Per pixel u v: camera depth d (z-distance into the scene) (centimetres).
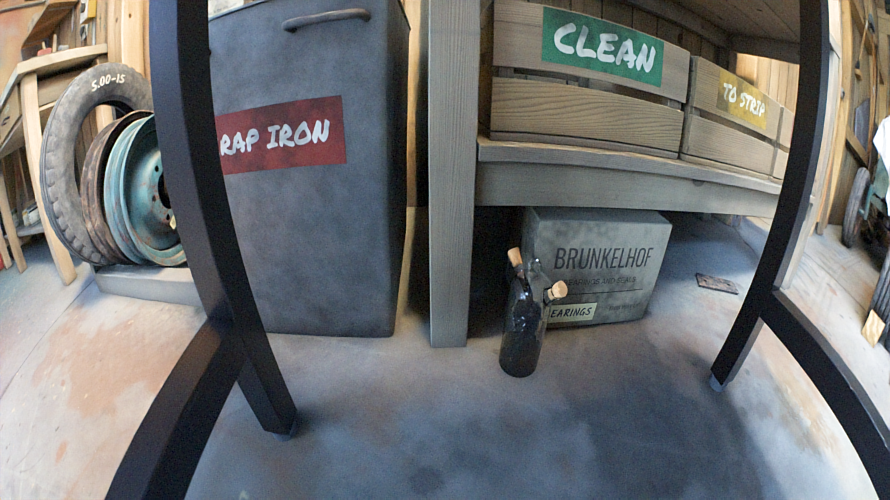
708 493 26.2
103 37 63.7
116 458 23.8
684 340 54.6
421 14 87.0
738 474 26.3
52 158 29.6
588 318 60.1
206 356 23.1
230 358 26.2
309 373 50.2
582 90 41.4
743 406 36.4
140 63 74.3
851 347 31.7
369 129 41.4
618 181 46.7
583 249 53.5
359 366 52.7
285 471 34.1
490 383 50.3
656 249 54.0
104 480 19.2
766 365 42.3
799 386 33.5
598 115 43.0
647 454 35.2
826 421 22.3
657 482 30.9
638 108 42.5
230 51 33.7
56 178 32.0
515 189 46.6
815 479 15.4
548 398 47.0
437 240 47.9
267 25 33.1
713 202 49.3
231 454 34.0
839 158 98.3
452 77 38.1
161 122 18.7
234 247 28.4
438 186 44.3
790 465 21.5
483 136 47.1
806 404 28.9
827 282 63.2
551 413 44.5
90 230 45.3
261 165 42.1
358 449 39.1
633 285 57.4
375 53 36.8
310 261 50.3
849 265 72.2
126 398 34.4
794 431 26.1
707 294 67.7
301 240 48.4
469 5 34.1
